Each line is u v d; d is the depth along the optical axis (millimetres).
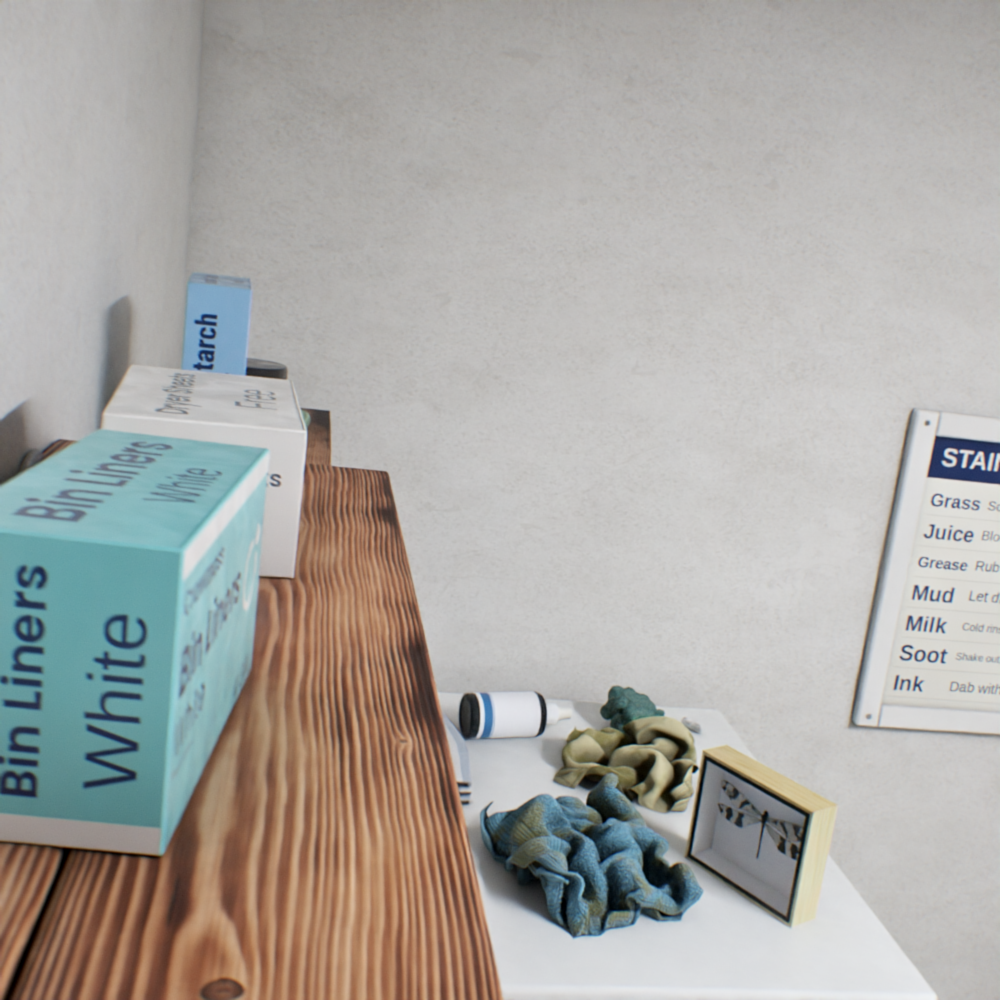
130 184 1099
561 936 1181
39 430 821
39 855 343
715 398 1764
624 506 1780
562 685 1829
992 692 1935
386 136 1614
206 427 594
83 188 892
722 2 1641
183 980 298
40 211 765
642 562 1804
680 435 1769
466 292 1676
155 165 1243
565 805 1369
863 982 1171
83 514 351
